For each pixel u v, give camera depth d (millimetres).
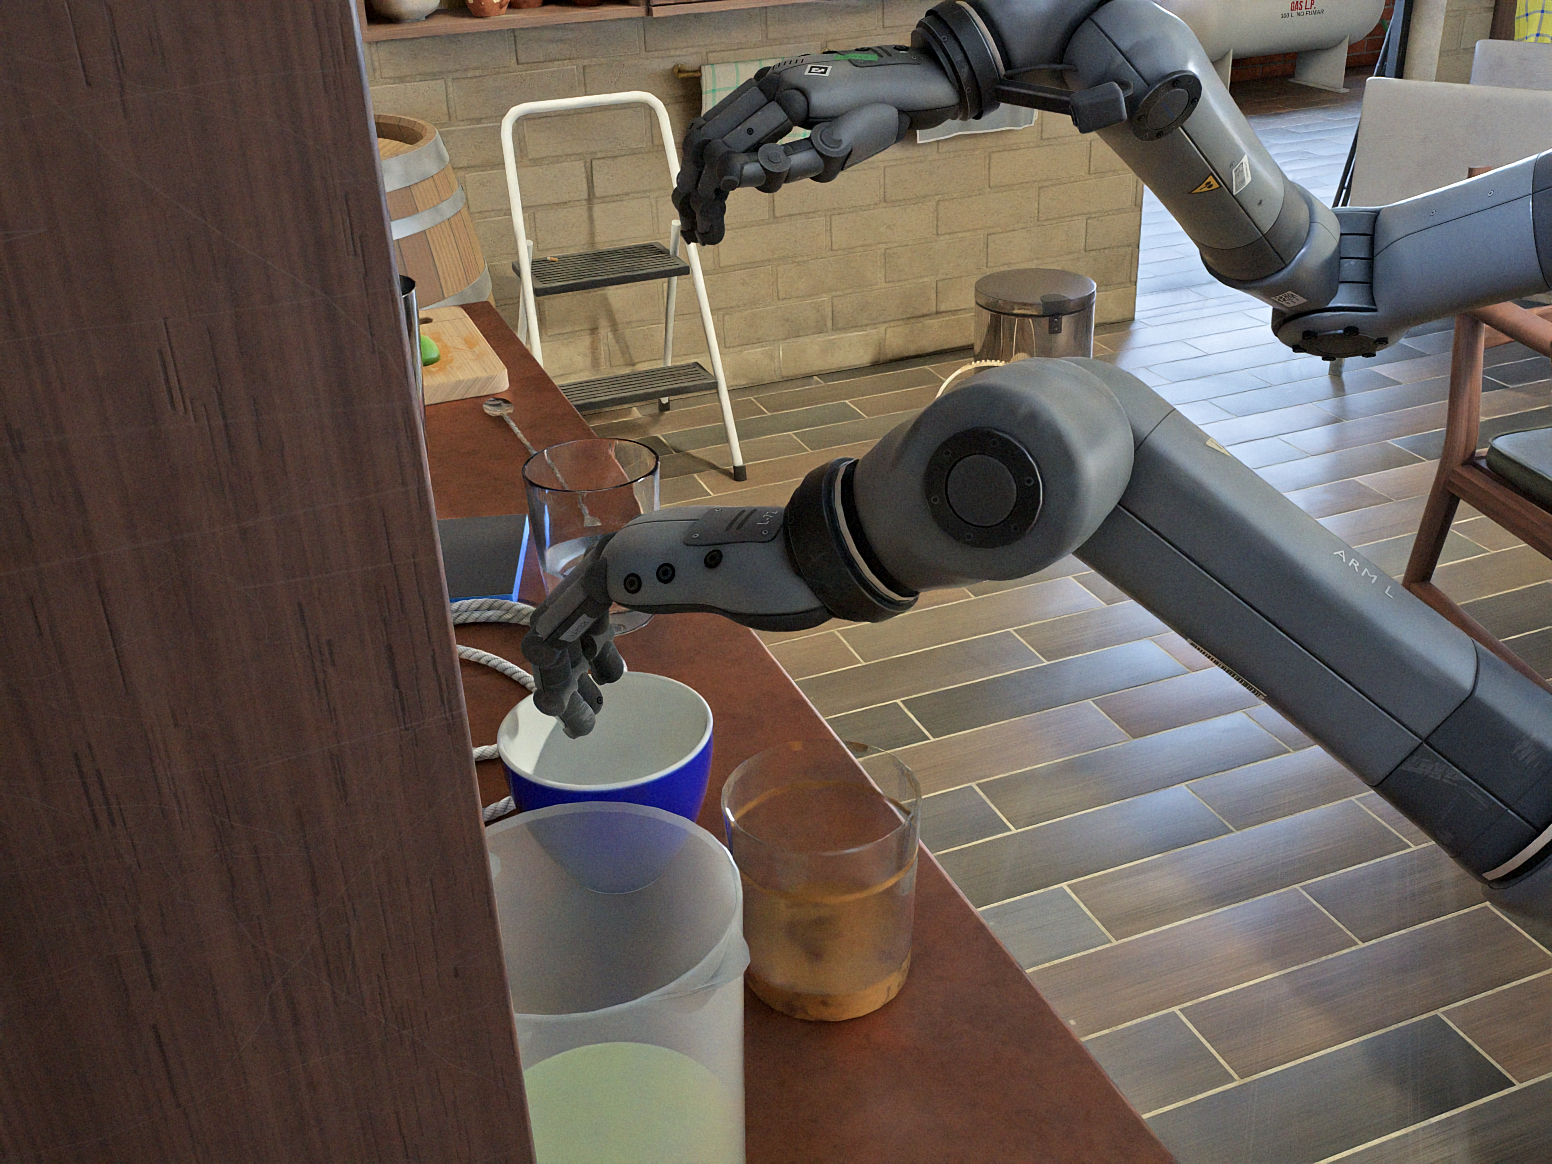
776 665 896
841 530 573
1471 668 557
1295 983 1950
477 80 3416
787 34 3628
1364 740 574
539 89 3473
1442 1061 1824
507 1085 353
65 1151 317
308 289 263
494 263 3602
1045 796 2330
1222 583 582
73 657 275
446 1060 344
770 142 812
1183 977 1969
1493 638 2342
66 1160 318
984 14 838
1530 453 2262
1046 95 819
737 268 3832
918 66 833
